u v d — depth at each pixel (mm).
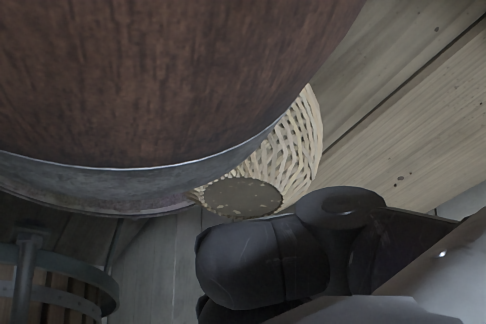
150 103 79
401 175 336
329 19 84
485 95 264
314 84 247
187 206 666
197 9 65
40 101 75
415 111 273
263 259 115
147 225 1107
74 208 652
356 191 130
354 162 317
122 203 668
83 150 93
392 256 112
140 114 81
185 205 664
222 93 84
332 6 81
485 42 229
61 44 64
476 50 233
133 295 1119
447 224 114
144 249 1099
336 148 303
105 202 662
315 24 82
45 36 62
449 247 52
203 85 79
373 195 128
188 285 842
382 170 328
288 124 201
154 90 76
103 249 1196
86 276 787
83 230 1094
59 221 1047
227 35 71
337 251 119
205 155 110
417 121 281
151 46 67
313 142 216
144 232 1119
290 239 117
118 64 69
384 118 277
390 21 214
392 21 214
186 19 65
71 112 78
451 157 319
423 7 208
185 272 863
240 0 66
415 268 52
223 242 115
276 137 196
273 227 119
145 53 68
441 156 317
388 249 112
